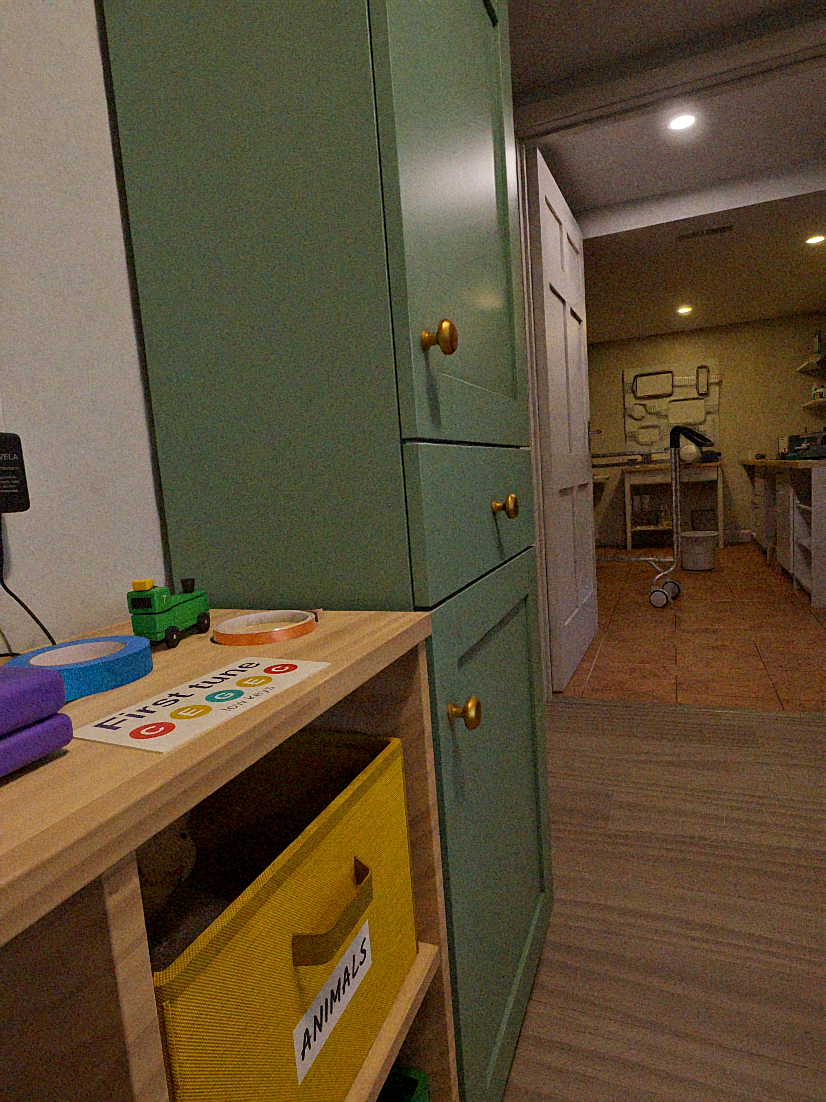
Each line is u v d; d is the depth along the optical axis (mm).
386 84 565
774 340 5923
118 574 684
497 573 856
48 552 608
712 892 1265
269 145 614
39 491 601
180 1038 321
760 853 1376
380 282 591
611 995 1038
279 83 601
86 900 267
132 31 654
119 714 373
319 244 609
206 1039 338
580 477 2879
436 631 633
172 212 666
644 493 6536
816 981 1036
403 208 579
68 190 638
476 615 762
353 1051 487
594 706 2281
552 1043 960
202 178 647
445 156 719
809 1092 858
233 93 621
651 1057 925
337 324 613
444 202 712
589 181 2778
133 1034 274
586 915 1227
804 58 1819
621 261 3499
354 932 492
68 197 638
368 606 644
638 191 2918
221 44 618
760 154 2644
